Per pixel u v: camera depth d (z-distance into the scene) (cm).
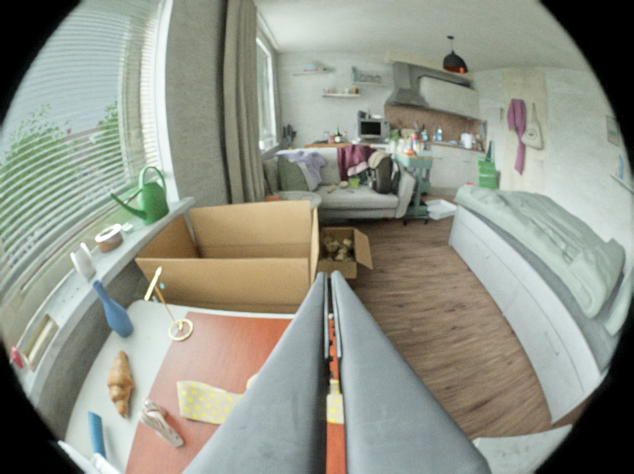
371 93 311.3
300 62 289.8
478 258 146.5
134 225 65.1
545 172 152.6
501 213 111.2
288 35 207.4
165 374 29.4
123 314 35.2
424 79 263.5
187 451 16.6
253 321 43.6
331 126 342.4
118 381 21.5
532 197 139.5
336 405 26.5
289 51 275.0
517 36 64.1
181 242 74.9
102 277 37.2
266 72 256.2
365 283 160.2
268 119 284.8
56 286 29.5
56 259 31.7
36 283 20.6
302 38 221.8
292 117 336.8
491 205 124.1
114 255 46.1
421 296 141.2
